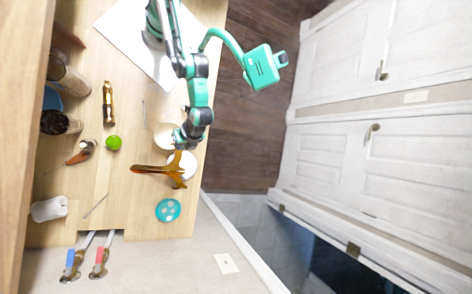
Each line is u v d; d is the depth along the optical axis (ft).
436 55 3.633
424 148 3.605
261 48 1.360
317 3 7.557
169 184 2.609
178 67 1.039
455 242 3.094
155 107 2.452
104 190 2.298
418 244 3.461
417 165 3.662
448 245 3.159
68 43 2.042
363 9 5.124
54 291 1.605
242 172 6.809
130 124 2.351
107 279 1.816
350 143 4.956
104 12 2.147
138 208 2.473
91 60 2.136
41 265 1.863
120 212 2.390
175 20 1.155
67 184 2.144
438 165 3.412
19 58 0.973
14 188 1.007
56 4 1.975
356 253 4.099
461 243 3.035
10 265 1.028
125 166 2.368
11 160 0.993
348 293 10.147
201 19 2.595
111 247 2.308
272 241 7.662
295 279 8.395
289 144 7.145
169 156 2.577
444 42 3.546
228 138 6.467
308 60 6.812
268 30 6.745
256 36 6.570
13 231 1.021
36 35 0.991
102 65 2.182
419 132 3.700
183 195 2.703
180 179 2.496
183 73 1.140
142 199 2.483
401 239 3.733
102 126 2.233
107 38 2.158
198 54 1.155
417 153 3.690
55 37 1.994
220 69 6.138
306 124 6.482
